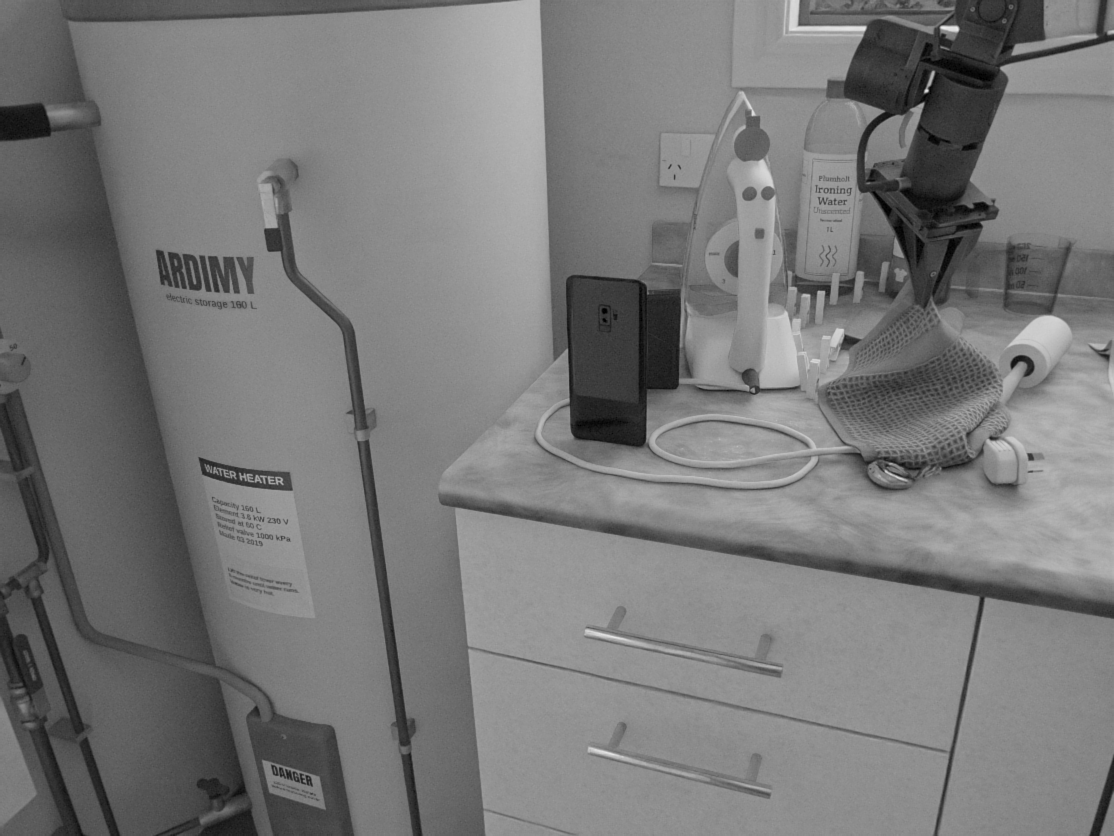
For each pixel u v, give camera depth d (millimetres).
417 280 1017
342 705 1222
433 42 936
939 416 873
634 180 1393
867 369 927
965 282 1270
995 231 1251
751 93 1287
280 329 1005
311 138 924
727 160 1009
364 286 996
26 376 1071
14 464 1126
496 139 1029
